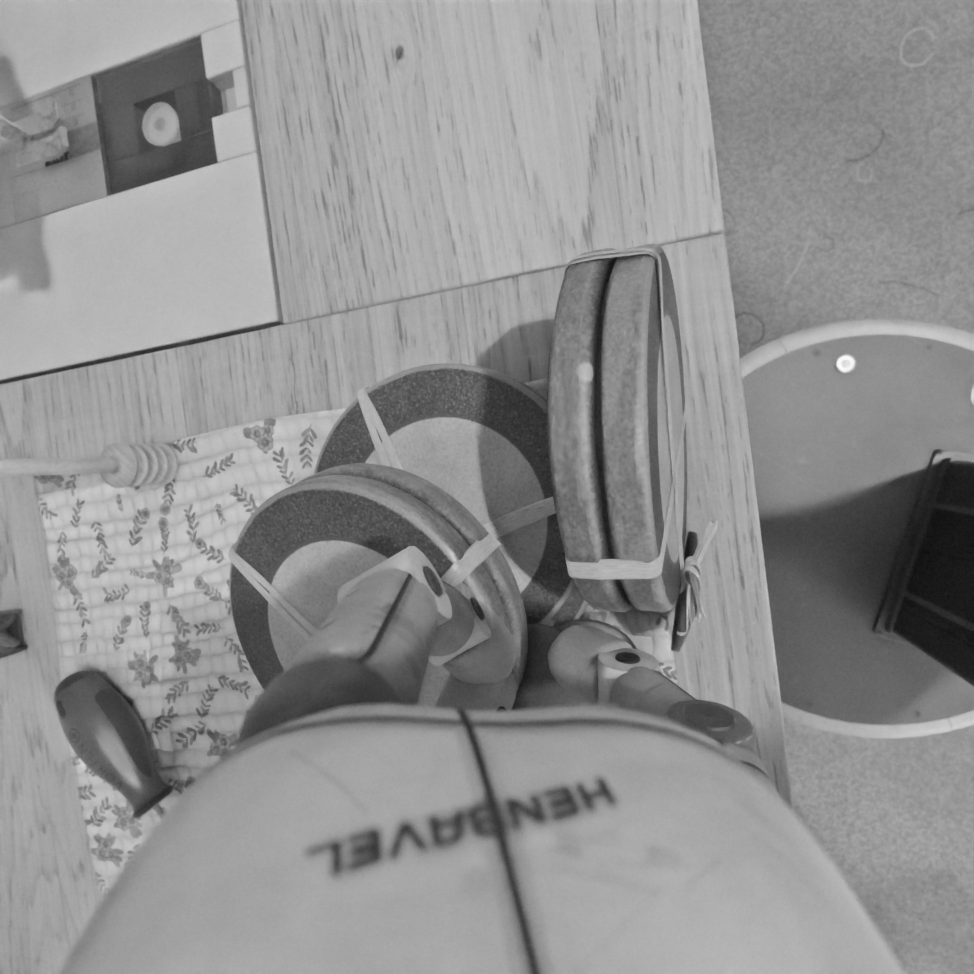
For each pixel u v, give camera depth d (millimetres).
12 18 273
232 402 252
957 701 628
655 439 119
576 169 211
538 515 174
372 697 52
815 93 847
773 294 873
